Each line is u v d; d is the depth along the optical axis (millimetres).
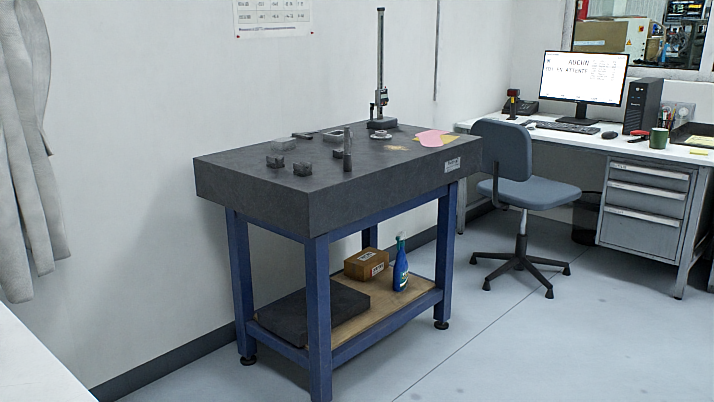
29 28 1650
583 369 2304
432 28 3101
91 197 1908
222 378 2269
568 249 3437
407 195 2036
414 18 2967
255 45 2264
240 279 2208
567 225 3811
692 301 2822
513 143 2619
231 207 1966
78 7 1747
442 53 3222
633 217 2888
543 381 2232
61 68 1749
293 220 1740
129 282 2082
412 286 2531
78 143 1837
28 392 835
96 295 1998
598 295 2889
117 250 2020
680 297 2824
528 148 2571
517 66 3821
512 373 2283
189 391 2194
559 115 3647
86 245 1932
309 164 1823
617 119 3462
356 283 2564
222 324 2457
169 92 2034
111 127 1906
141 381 2209
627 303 2809
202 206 2246
